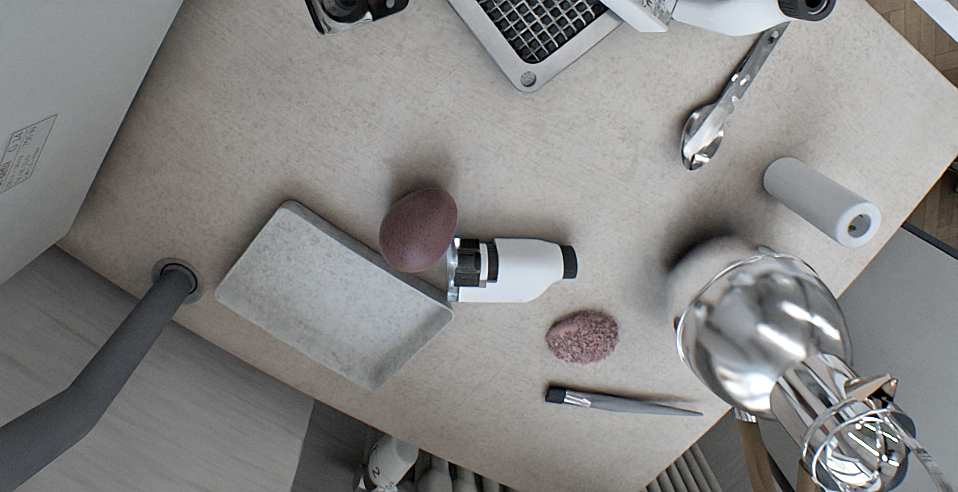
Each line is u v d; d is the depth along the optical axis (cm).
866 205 25.3
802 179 29.5
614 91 31.9
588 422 36.9
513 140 32.4
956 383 53.0
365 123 32.3
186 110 32.3
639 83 31.8
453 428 37.0
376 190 33.1
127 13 22.7
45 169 23.1
